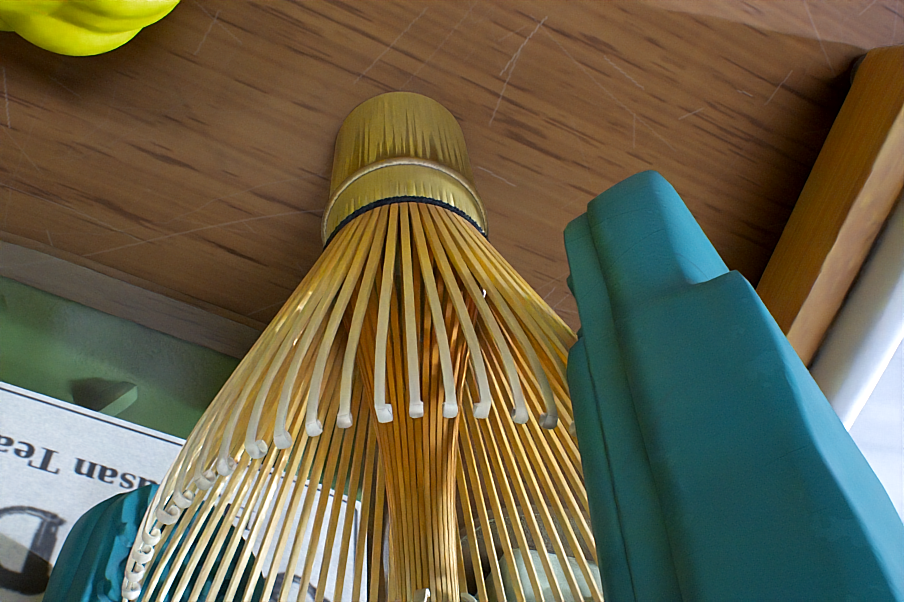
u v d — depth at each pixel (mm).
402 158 154
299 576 156
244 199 191
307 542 163
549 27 175
